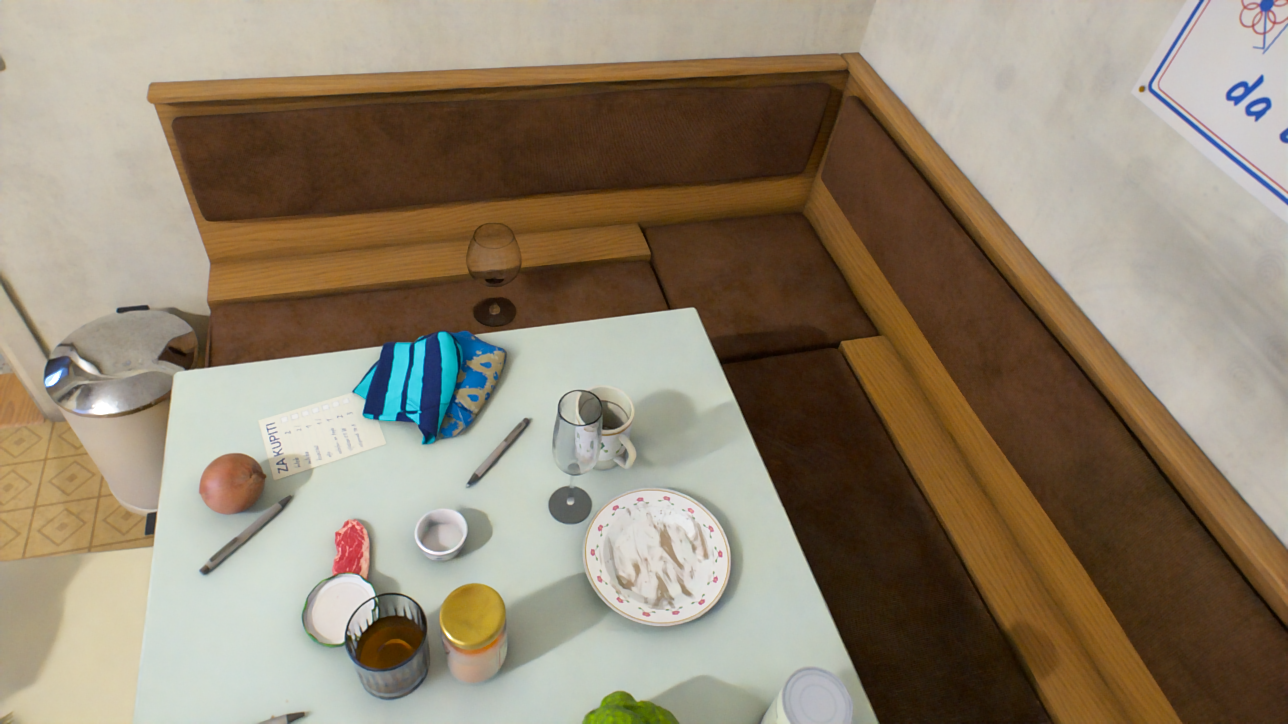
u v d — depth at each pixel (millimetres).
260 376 1194
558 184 1781
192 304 1828
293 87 1477
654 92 1689
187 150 1499
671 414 1228
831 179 1884
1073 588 1363
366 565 1008
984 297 1432
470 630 863
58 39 1360
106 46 1388
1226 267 1065
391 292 1744
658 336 1333
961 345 1500
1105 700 1299
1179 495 1149
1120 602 1228
